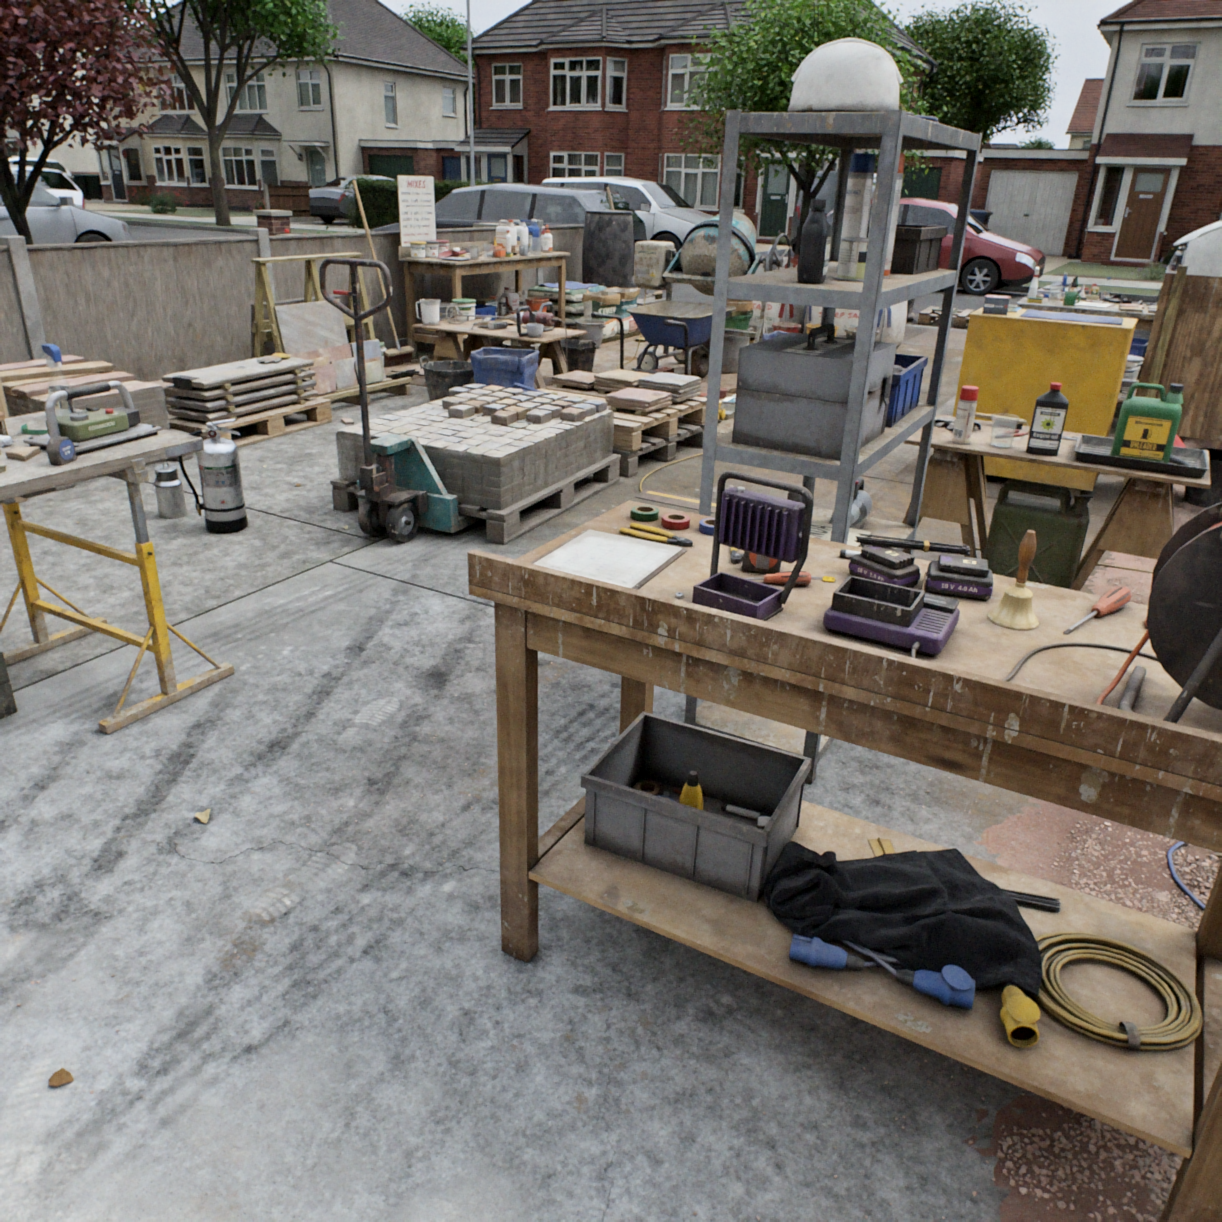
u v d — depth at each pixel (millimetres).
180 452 2824
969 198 2774
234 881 2257
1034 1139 1702
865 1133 1708
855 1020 1938
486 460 4289
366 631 3503
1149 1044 1591
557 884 1920
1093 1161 1669
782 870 1897
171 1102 1722
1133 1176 1645
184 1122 1687
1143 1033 1602
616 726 2947
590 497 5055
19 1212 1535
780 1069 1825
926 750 1421
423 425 4759
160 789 2580
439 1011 1926
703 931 1810
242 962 2029
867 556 1776
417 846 2394
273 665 3242
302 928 2124
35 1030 1855
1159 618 1304
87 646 3328
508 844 1948
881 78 2176
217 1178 1595
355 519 4622
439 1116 1712
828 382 2334
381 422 4769
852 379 2254
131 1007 1912
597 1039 1875
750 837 1826
